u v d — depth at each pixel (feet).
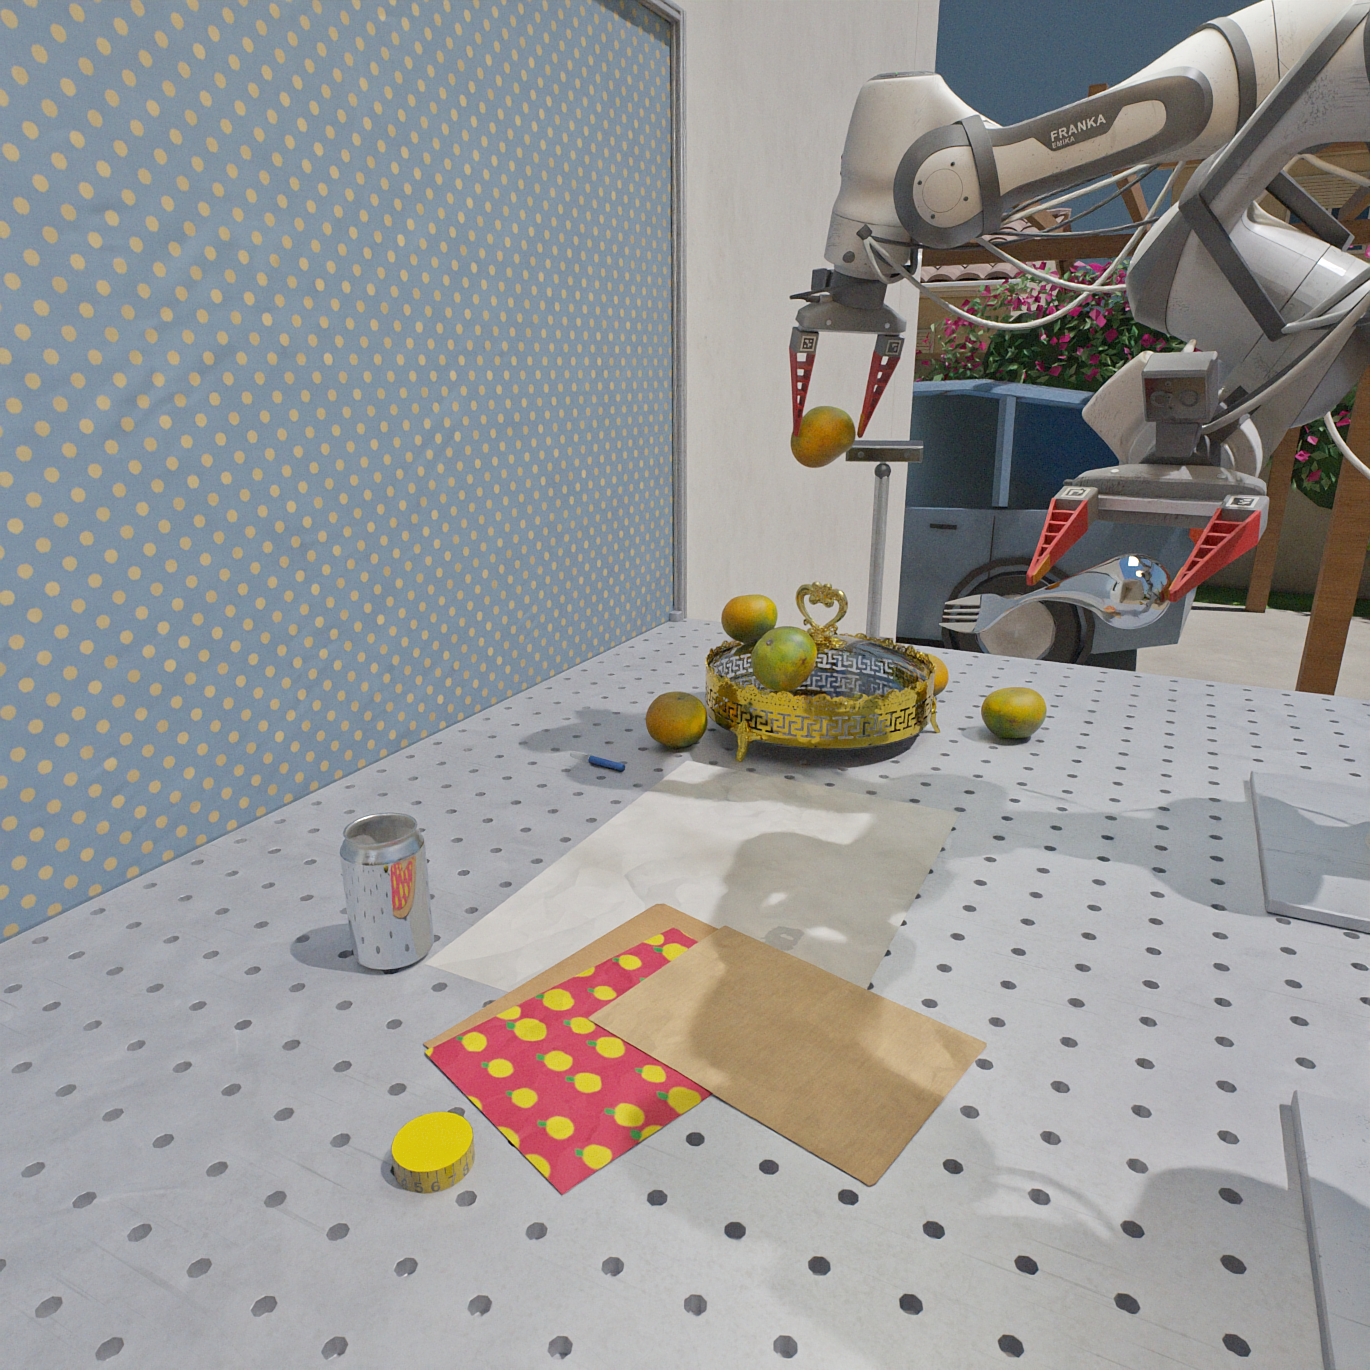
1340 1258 1.677
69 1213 1.832
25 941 2.707
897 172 2.935
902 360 10.786
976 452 16.698
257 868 3.099
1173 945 2.665
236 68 2.962
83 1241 1.773
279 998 2.456
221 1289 1.679
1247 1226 1.793
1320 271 2.189
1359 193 17.768
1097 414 2.434
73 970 2.575
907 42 9.373
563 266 4.595
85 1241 1.773
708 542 6.926
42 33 2.472
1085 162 2.724
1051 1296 1.660
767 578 8.051
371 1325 1.614
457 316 3.991
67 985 2.512
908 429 11.433
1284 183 2.228
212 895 2.940
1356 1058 2.227
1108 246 21.737
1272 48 2.561
